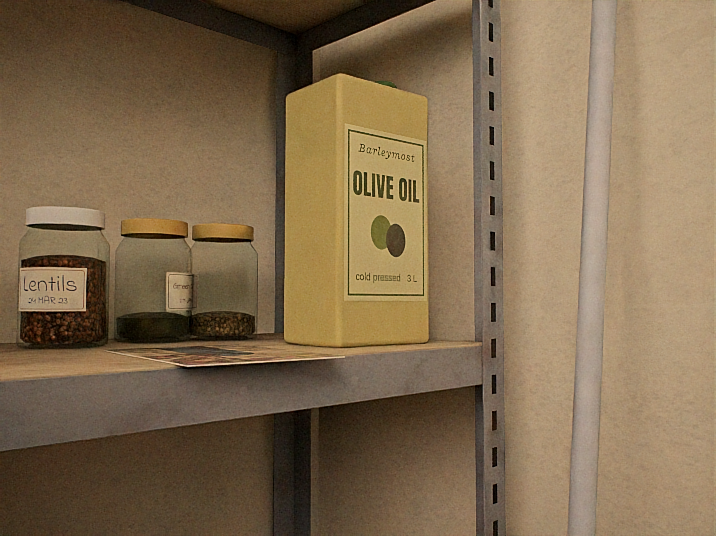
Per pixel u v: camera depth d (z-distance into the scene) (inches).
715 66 25.43
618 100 28.10
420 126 28.26
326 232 25.80
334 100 25.70
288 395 20.86
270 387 20.40
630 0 27.89
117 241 32.51
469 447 32.84
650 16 27.27
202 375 18.81
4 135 29.18
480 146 30.05
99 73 32.20
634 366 27.20
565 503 29.12
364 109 26.29
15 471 28.99
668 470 26.10
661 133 26.78
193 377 18.61
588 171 24.66
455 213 33.99
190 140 35.47
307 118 27.02
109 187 32.34
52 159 30.54
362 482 37.99
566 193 29.64
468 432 32.91
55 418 16.03
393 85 29.04
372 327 26.11
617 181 28.00
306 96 27.12
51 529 29.93
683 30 26.32
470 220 33.31
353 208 25.71
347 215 25.51
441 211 34.64
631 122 27.67
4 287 28.95
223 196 36.76
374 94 26.66
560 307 29.64
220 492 35.95
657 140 26.88
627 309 27.49
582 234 24.51
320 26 38.17
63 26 31.10
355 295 25.61
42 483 29.73
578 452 23.18
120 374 17.17
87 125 31.71
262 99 38.82
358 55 39.54
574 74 29.58
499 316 28.70
